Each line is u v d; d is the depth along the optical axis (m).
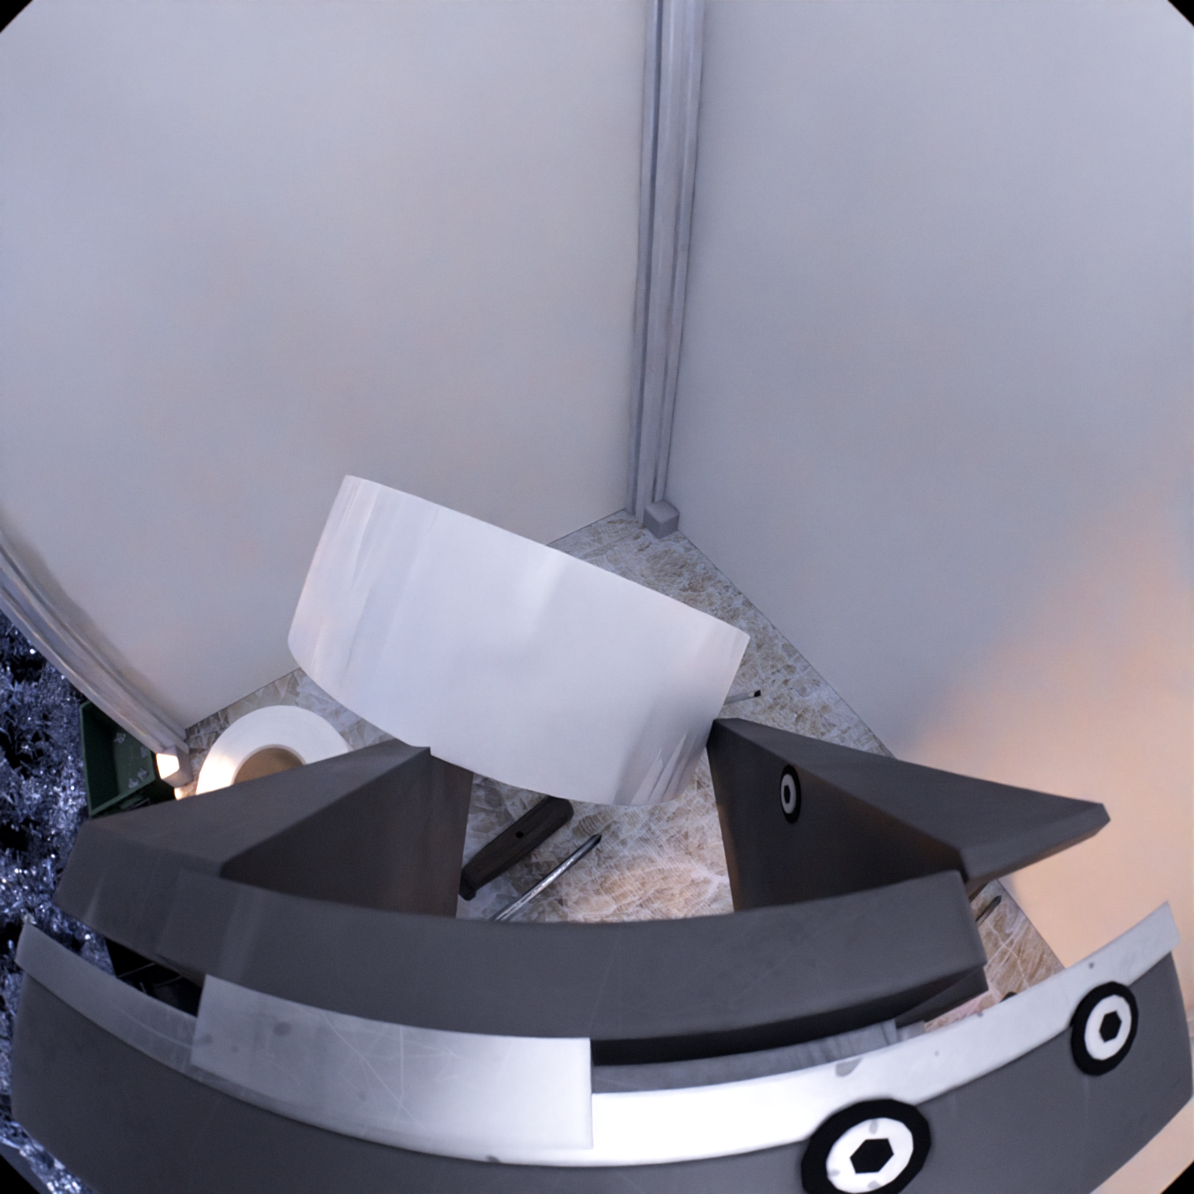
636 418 0.536
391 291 0.325
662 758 0.110
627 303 0.442
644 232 0.387
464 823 0.113
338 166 0.239
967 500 0.297
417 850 0.080
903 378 0.299
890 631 0.407
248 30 0.131
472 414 0.438
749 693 0.487
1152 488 0.178
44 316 0.172
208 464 0.323
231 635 0.431
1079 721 0.266
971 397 0.263
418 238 0.307
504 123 0.272
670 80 0.270
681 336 0.463
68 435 0.232
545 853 0.414
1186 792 0.185
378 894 0.062
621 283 0.424
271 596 0.434
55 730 1.142
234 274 0.249
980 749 0.359
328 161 0.233
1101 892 0.261
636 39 0.254
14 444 0.201
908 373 0.294
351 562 0.102
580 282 0.403
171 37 0.101
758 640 0.537
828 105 0.222
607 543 0.611
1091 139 0.108
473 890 0.377
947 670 0.366
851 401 0.345
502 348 0.410
